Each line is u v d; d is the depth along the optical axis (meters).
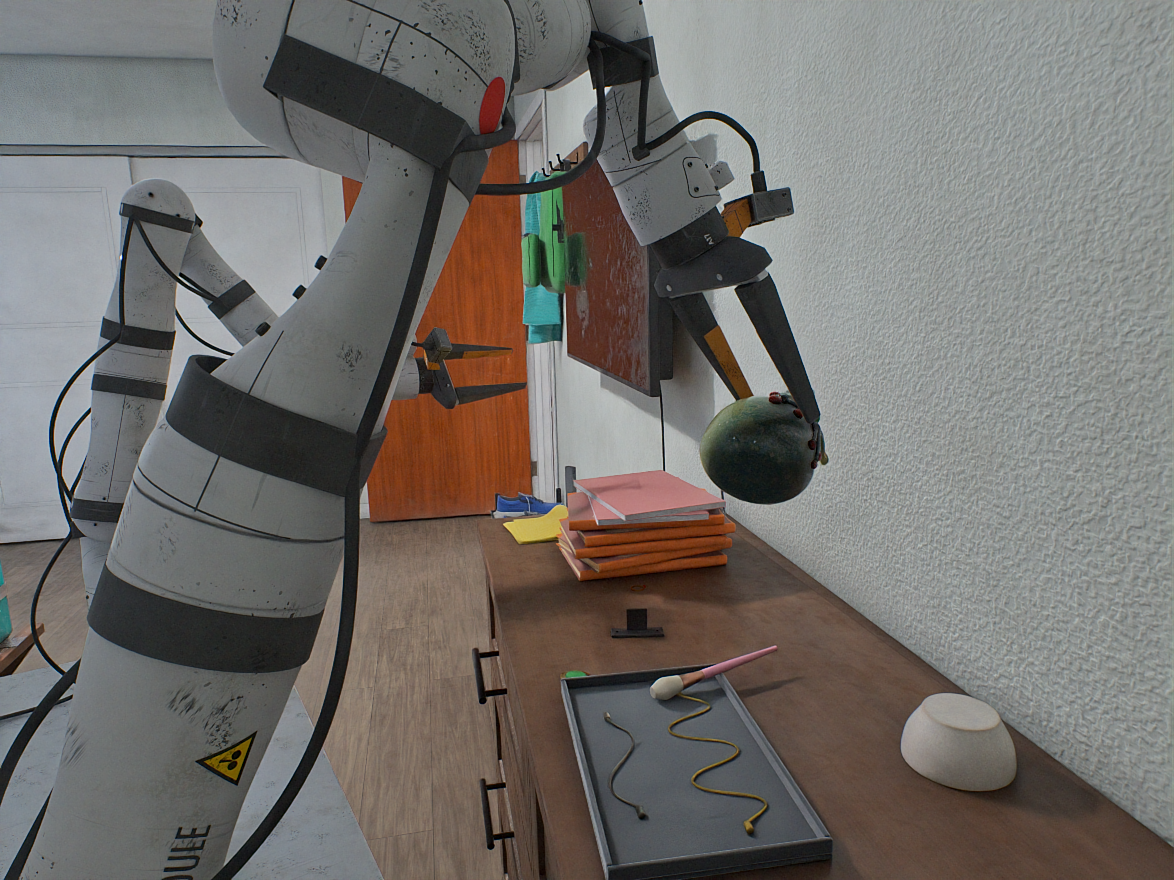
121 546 0.320
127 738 0.316
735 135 1.408
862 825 0.665
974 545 0.852
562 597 1.160
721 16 1.435
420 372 1.324
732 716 0.826
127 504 0.324
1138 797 0.668
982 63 0.793
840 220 1.078
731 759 0.751
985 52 0.788
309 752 0.331
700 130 1.576
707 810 0.681
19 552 4.132
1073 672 0.729
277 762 1.006
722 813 0.677
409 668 2.779
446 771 2.188
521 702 0.874
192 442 0.310
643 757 0.759
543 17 0.462
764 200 0.662
